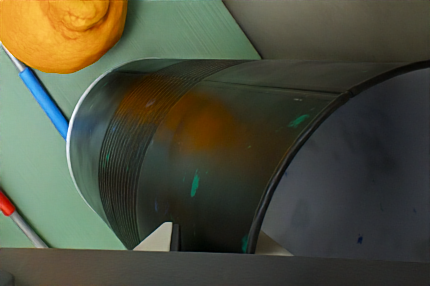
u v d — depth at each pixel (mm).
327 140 239
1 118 315
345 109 216
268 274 68
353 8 217
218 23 325
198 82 193
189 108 178
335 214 235
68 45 255
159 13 321
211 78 187
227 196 131
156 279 68
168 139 176
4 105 315
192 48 325
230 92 164
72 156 297
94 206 270
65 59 262
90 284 68
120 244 329
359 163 223
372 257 211
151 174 178
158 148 180
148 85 231
